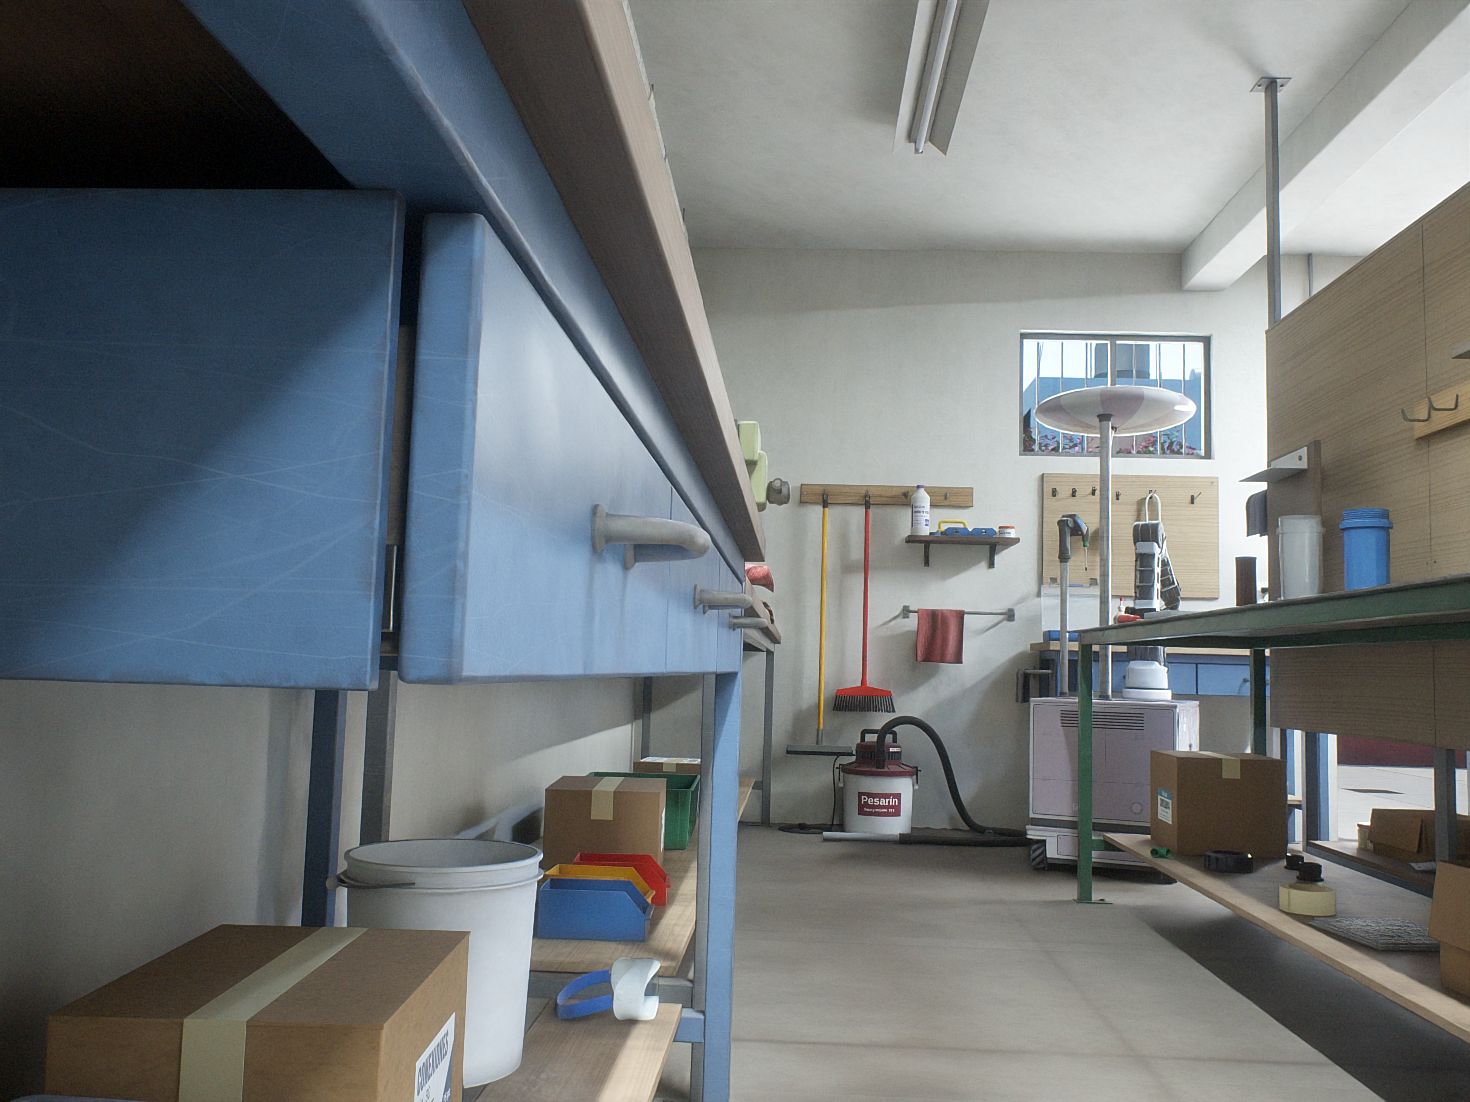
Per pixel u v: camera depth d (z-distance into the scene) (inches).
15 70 13.76
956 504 223.71
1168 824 138.60
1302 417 147.00
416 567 12.91
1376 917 101.13
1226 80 160.97
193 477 12.83
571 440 18.50
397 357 13.70
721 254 231.24
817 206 209.40
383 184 12.93
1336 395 137.64
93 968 52.32
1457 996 75.79
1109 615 175.38
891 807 205.12
